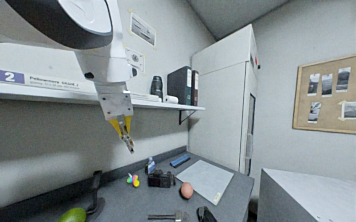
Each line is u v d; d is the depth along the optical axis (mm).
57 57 389
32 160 362
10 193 335
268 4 917
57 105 396
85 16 105
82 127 453
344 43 701
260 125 1057
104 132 514
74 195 436
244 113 661
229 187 514
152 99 499
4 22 81
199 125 929
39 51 359
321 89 770
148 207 394
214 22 1111
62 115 407
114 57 188
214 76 807
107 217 353
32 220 338
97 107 487
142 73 641
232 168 722
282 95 932
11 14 76
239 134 683
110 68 181
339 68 713
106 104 218
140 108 645
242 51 658
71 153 433
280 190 516
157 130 752
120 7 531
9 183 333
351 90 682
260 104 1053
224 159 764
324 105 762
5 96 254
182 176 582
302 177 590
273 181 569
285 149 926
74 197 431
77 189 442
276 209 538
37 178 372
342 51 708
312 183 539
